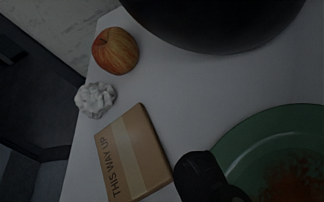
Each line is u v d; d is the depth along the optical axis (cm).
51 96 210.7
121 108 41.6
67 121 176.2
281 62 25.2
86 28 70.2
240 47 24.7
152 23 26.9
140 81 42.0
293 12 20.7
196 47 26.6
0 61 366.5
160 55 41.9
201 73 33.8
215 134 27.3
